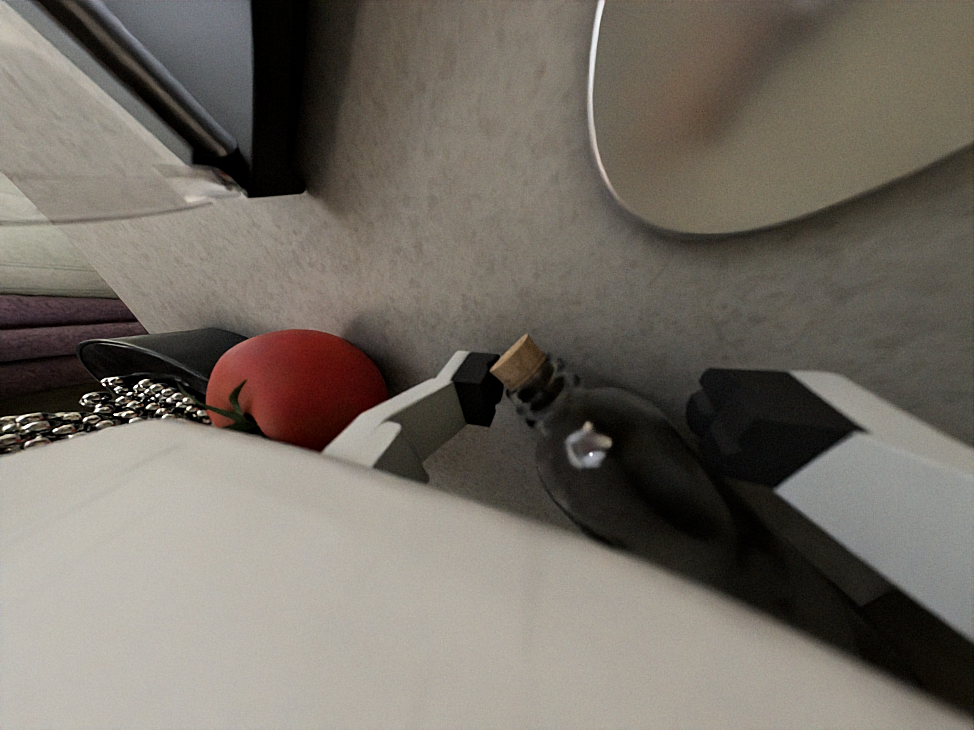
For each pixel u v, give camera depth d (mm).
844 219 52
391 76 65
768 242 55
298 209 89
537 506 113
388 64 64
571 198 62
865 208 51
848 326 58
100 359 120
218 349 117
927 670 88
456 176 68
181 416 112
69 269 658
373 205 80
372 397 85
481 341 87
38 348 581
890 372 59
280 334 79
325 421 73
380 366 109
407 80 64
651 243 61
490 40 57
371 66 66
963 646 84
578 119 56
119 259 132
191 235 111
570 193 62
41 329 591
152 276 131
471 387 61
